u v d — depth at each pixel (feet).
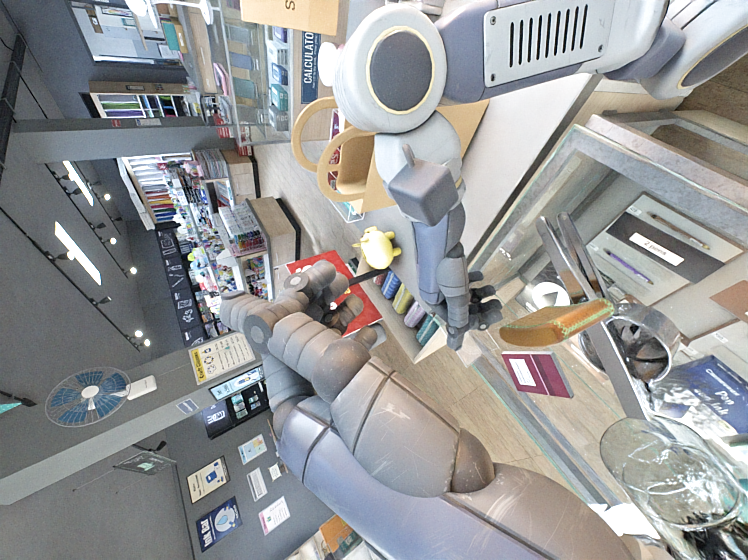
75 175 17.671
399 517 0.237
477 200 1.900
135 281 22.818
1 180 10.011
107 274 17.098
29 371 8.086
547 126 1.430
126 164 21.952
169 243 25.217
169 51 30.167
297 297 0.460
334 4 1.803
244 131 16.290
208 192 18.524
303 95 6.491
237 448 17.362
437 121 0.612
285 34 5.627
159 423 7.216
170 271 23.346
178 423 17.575
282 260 14.966
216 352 7.645
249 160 17.219
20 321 8.445
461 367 7.067
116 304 16.786
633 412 1.195
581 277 1.225
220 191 18.278
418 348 4.411
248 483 16.385
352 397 0.276
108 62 19.247
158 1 5.031
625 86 1.759
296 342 0.316
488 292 1.028
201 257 13.700
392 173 0.668
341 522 10.488
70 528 7.526
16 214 10.167
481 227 1.938
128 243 25.053
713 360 1.688
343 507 0.266
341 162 1.755
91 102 20.140
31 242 10.464
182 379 7.142
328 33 1.901
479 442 0.275
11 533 5.956
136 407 6.559
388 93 0.542
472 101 0.637
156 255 25.289
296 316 0.349
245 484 16.329
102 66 19.050
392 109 0.562
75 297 12.237
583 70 0.672
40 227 11.462
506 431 6.427
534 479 0.258
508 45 0.584
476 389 6.848
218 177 16.791
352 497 0.258
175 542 13.275
